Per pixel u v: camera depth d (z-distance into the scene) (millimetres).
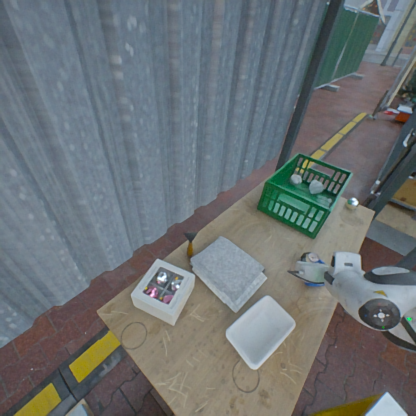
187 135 655
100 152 473
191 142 685
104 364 1259
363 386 1306
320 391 1272
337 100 6287
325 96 6528
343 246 968
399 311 433
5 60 313
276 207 1116
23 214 416
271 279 817
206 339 650
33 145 387
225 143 866
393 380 1341
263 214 1084
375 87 8162
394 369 1385
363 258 2034
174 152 664
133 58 430
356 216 1129
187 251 836
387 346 1483
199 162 794
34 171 408
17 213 407
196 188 864
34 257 475
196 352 623
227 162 945
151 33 447
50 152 413
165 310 630
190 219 2235
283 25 754
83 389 1181
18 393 1164
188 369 592
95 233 573
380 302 439
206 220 2242
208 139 756
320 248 949
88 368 1229
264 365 613
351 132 4438
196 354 619
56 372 1227
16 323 521
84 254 595
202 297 744
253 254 896
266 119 1039
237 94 764
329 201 1190
